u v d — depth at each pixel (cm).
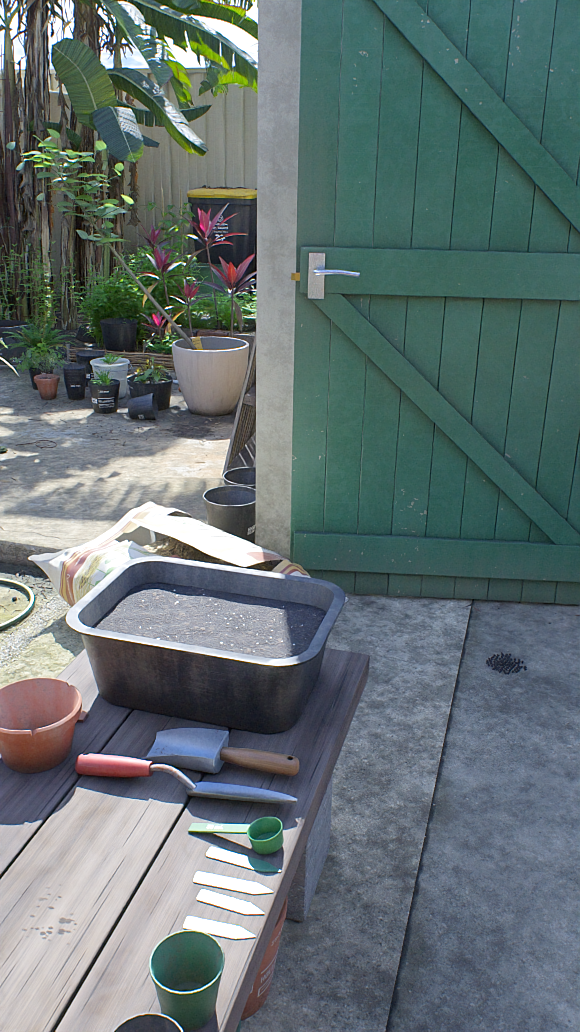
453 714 216.0
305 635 139.8
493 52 214.7
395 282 234.9
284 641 137.5
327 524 265.0
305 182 229.0
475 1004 141.1
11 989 91.5
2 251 681.7
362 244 233.8
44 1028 87.4
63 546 305.6
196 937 90.8
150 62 575.5
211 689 131.4
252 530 302.4
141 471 381.2
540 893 163.1
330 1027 136.9
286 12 236.2
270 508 291.5
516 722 213.4
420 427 251.5
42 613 274.8
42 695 130.9
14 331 551.8
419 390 245.7
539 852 172.9
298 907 154.0
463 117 220.5
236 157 833.4
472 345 241.7
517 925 156.0
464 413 249.0
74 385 487.5
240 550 233.0
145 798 119.3
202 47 628.7
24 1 614.9
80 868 107.3
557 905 160.5
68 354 585.2
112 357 493.2
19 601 285.9
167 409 477.7
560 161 222.7
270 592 151.0
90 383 469.6
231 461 371.3
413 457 255.0
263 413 279.9
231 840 112.2
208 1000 86.1
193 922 99.8
